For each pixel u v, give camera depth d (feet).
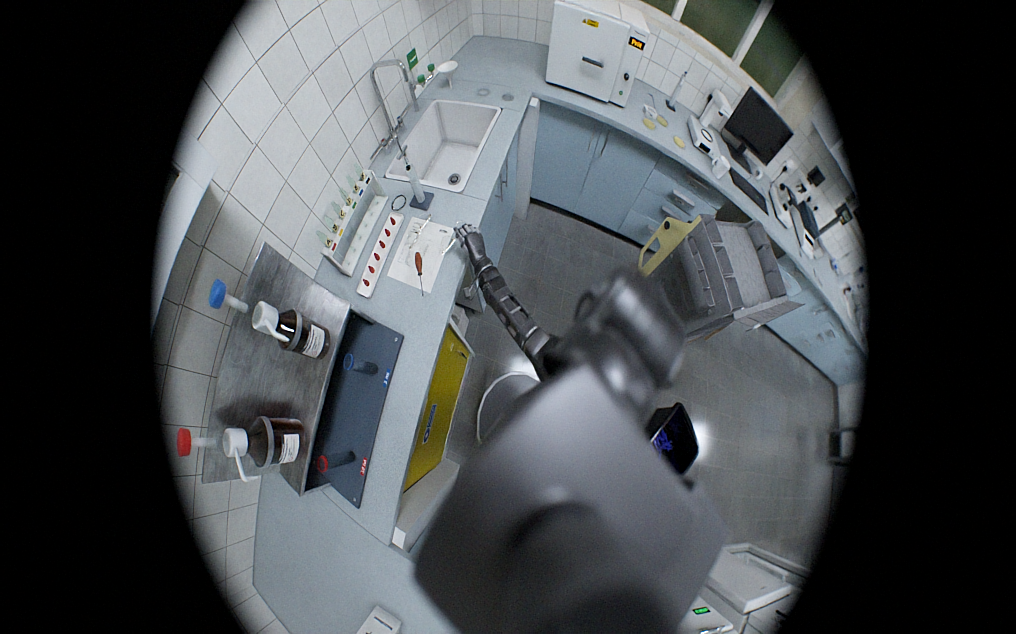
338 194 2.440
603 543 0.208
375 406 1.969
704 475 4.303
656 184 3.993
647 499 0.359
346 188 2.550
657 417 4.418
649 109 3.283
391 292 2.326
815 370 4.895
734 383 4.923
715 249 2.183
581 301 0.788
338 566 1.522
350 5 1.407
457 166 3.823
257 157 1.186
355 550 1.602
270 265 1.111
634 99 3.507
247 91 0.846
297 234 1.954
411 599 1.514
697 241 2.328
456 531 0.347
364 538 1.650
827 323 3.110
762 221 2.903
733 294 2.059
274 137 1.296
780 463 4.094
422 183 2.721
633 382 0.481
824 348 3.755
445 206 2.621
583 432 0.397
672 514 0.346
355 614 1.380
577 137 3.981
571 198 5.402
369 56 2.031
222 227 1.009
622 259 5.843
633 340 0.548
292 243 1.910
